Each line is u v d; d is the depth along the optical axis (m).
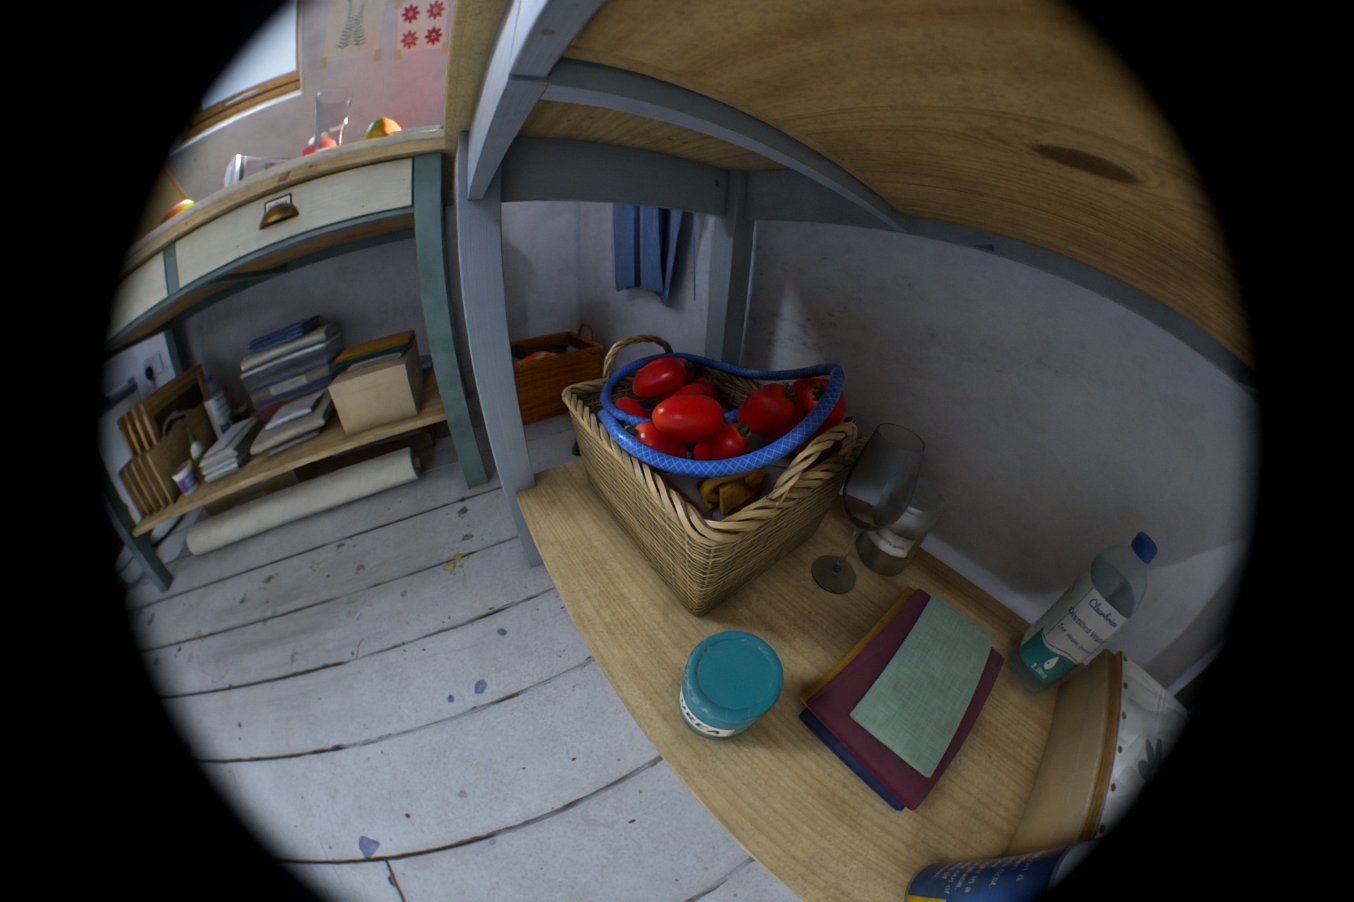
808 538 0.474
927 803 0.138
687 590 0.342
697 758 0.219
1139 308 0.114
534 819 0.229
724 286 0.621
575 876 0.165
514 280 1.273
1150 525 0.144
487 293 0.370
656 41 0.075
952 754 0.152
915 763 0.154
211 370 0.446
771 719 0.253
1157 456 0.137
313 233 0.325
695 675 0.217
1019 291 0.282
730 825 0.160
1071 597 0.186
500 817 0.217
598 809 0.260
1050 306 0.249
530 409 1.106
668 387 0.442
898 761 0.164
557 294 1.426
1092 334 0.205
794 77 0.093
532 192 0.356
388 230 0.664
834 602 0.377
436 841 0.148
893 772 0.156
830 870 0.106
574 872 0.170
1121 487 0.192
